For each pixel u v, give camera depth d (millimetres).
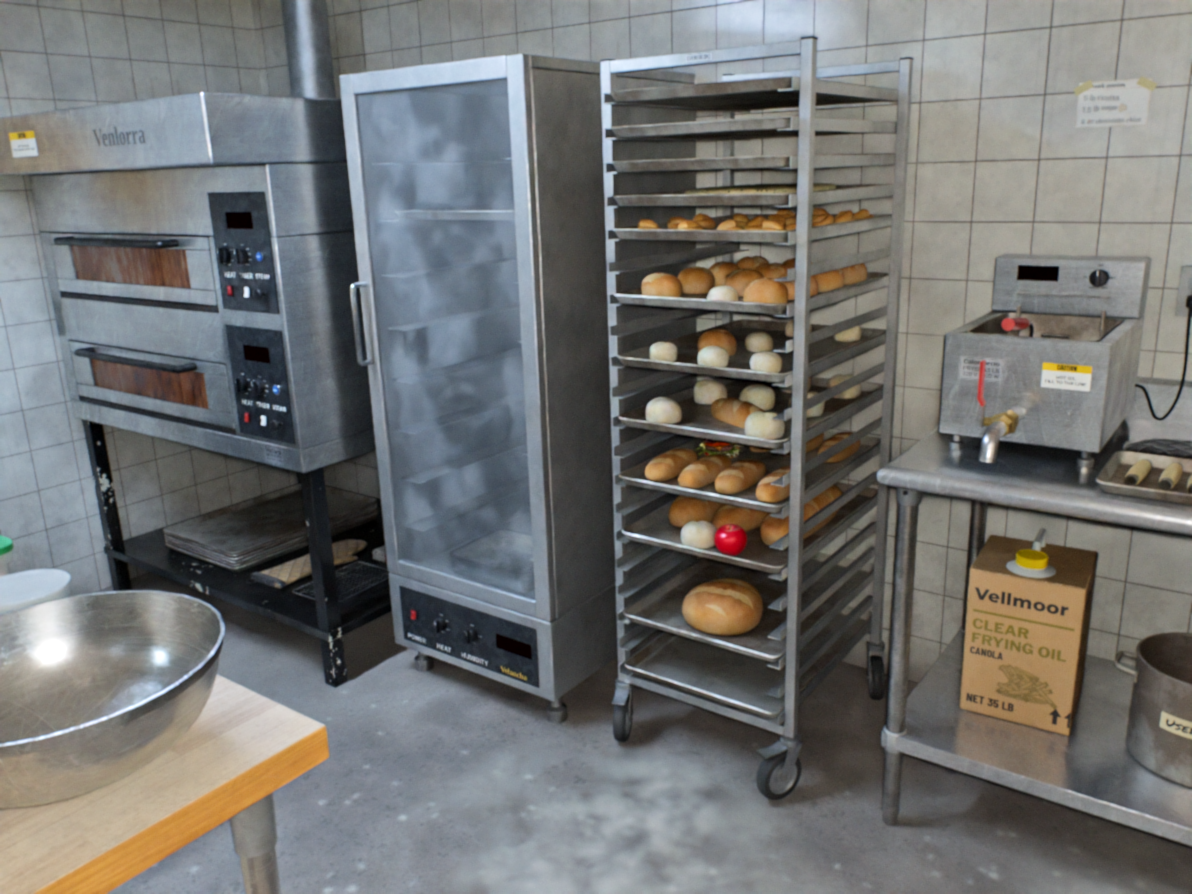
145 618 1204
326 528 2838
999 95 2369
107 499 3578
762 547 2401
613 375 2396
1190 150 2168
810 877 2109
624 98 2167
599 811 2348
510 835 2273
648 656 2659
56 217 3215
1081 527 2499
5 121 2937
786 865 2148
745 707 2371
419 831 2297
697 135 2217
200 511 4025
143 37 3568
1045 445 1986
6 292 3308
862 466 2817
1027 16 2293
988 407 2035
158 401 3108
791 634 2270
